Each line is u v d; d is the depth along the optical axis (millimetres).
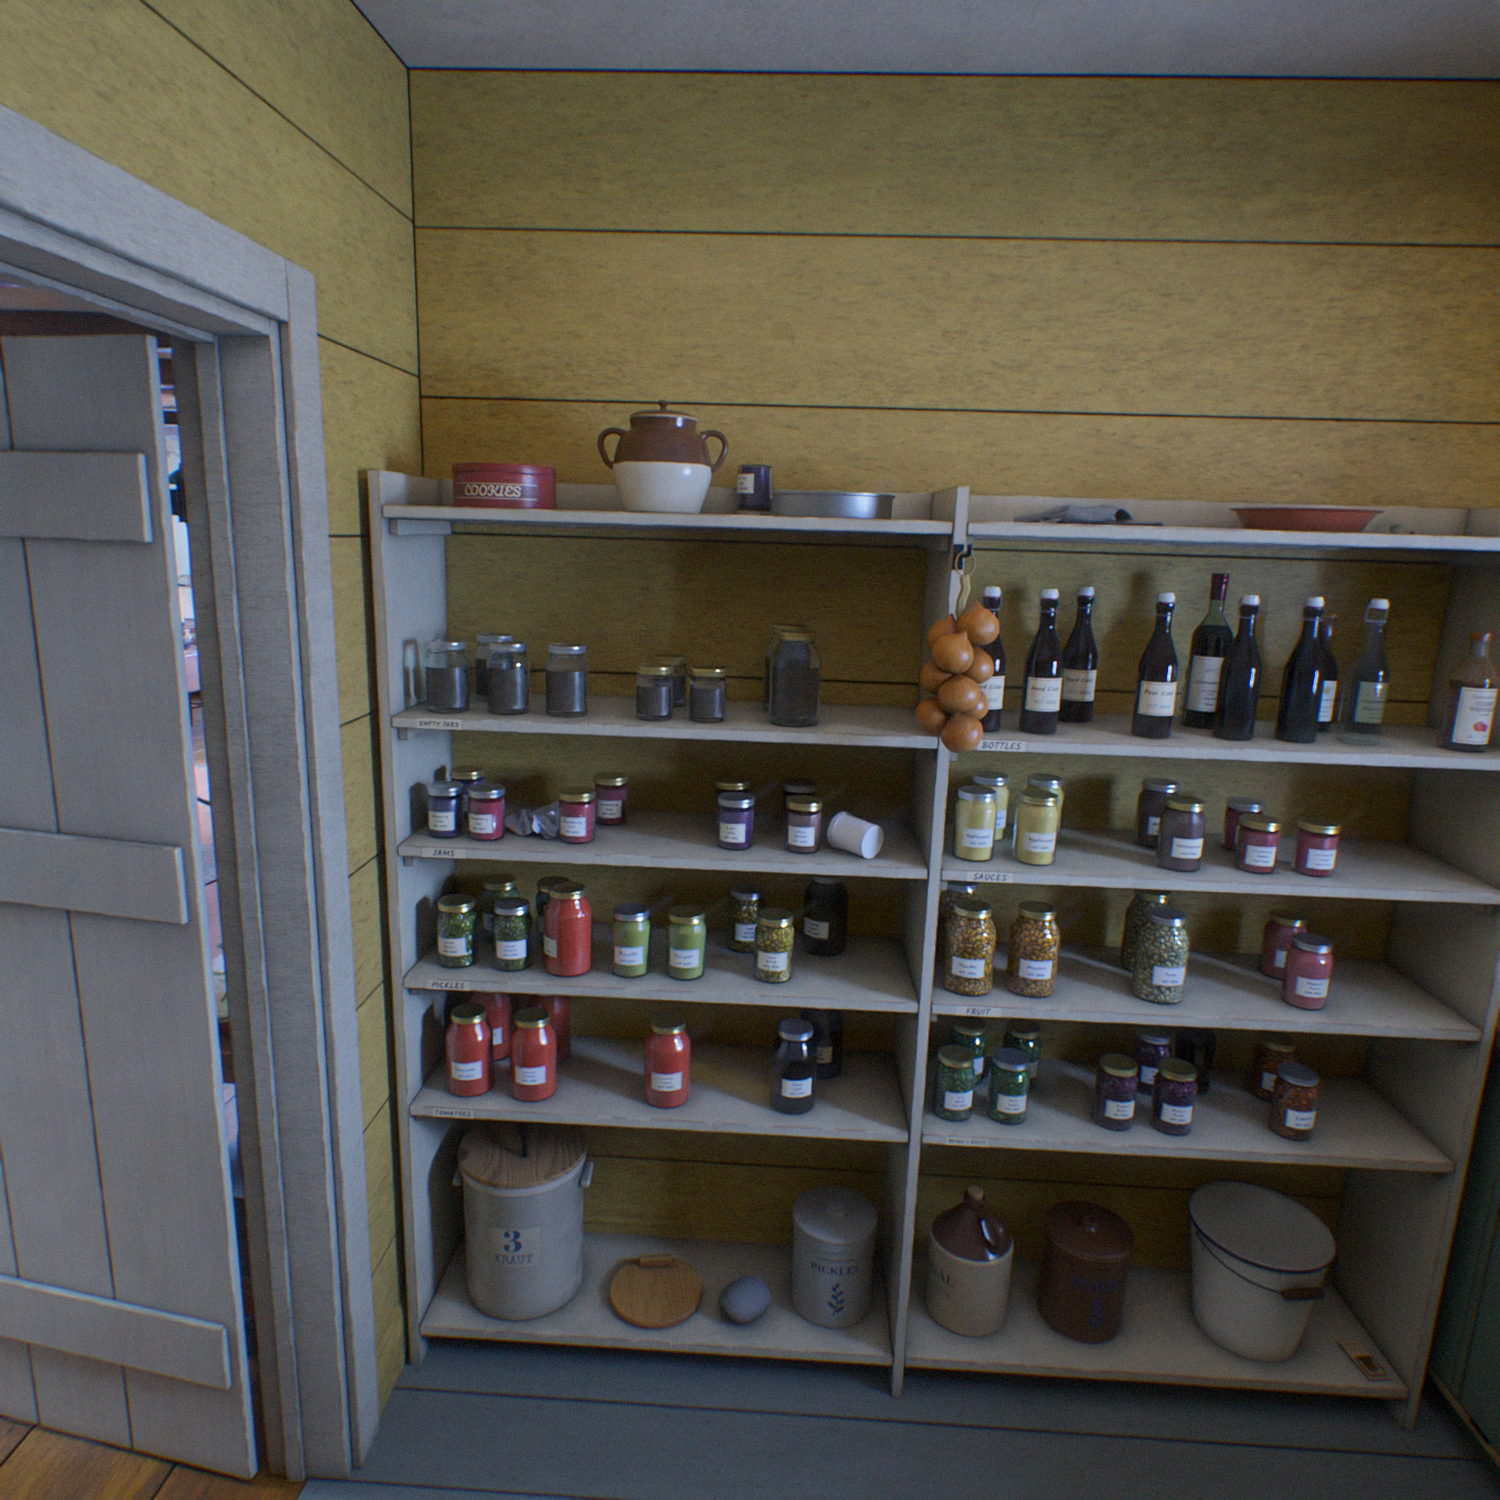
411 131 1951
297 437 1522
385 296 1865
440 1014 2203
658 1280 2267
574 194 1960
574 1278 2226
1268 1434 2058
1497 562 1866
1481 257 1904
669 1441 2001
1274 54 1775
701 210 1954
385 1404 2063
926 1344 2133
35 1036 1774
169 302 1254
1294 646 2073
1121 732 1915
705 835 2034
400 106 1900
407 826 1965
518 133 1942
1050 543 2054
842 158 1923
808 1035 2024
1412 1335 2052
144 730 1591
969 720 1692
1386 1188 2157
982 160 1911
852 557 2080
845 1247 2122
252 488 1515
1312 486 2005
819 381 2010
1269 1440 2044
